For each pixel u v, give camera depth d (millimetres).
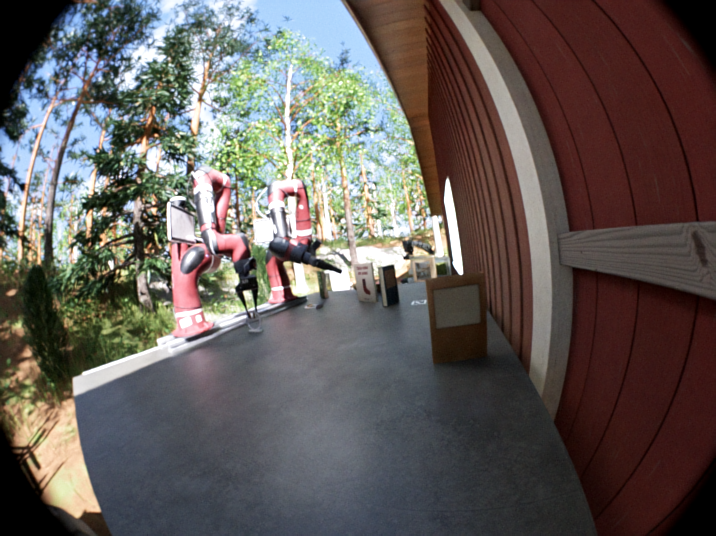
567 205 369
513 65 359
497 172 760
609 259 220
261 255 4679
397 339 655
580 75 172
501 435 217
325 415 335
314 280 9119
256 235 1396
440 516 127
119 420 206
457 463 195
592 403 260
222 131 5328
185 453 198
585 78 165
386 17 881
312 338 762
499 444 203
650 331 142
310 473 206
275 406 363
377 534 116
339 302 1386
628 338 192
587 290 327
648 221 143
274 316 1195
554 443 164
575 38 127
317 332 827
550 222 396
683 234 71
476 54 453
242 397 390
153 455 166
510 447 191
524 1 163
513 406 265
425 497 156
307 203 1316
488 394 315
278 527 118
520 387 304
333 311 1156
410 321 810
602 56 102
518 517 94
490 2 266
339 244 17604
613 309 240
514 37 287
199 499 125
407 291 1430
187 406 328
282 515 135
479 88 634
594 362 283
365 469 211
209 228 775
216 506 125
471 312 447
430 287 458
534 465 149
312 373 499
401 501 156
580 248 304
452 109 1299
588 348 313
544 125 364
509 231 763
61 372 679
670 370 87
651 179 119
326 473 206
